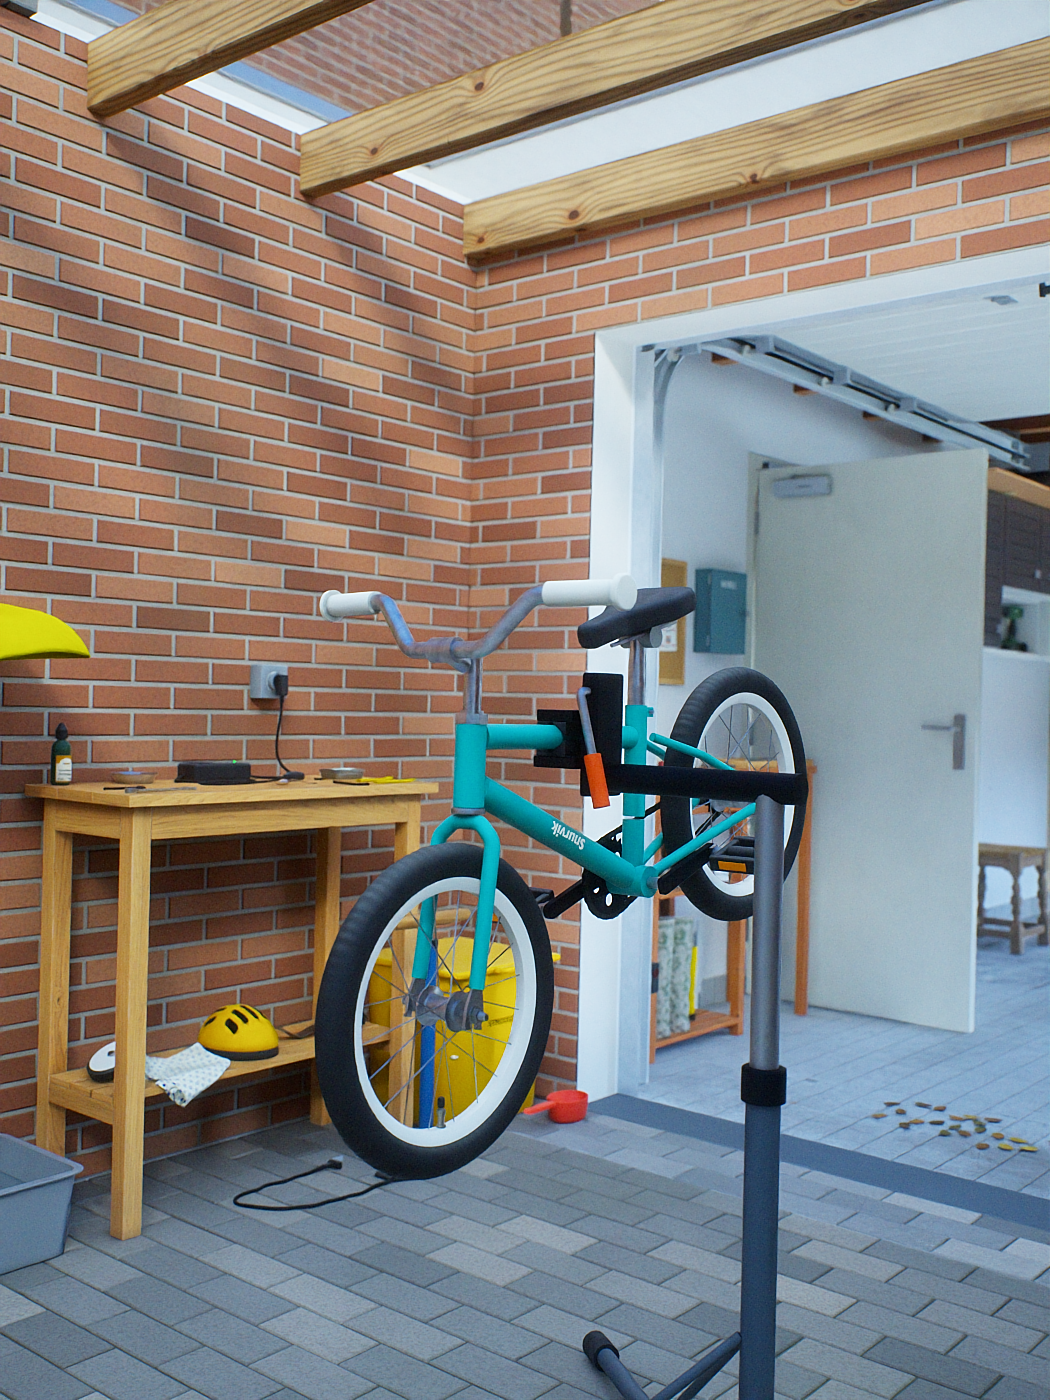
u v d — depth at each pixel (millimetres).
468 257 4074
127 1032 2805
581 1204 3074
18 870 3014
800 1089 4046
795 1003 5038
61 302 3067
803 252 3402
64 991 3013
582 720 1763
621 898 2000
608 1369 2225
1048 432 6694
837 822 5103
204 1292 2575
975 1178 3311
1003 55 3030
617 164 3698
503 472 4016
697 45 2802
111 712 3189
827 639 5141
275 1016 3570
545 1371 2303
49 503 3059
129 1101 2810
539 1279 2670
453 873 1644
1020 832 7509
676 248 3642
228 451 3423
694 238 3612
